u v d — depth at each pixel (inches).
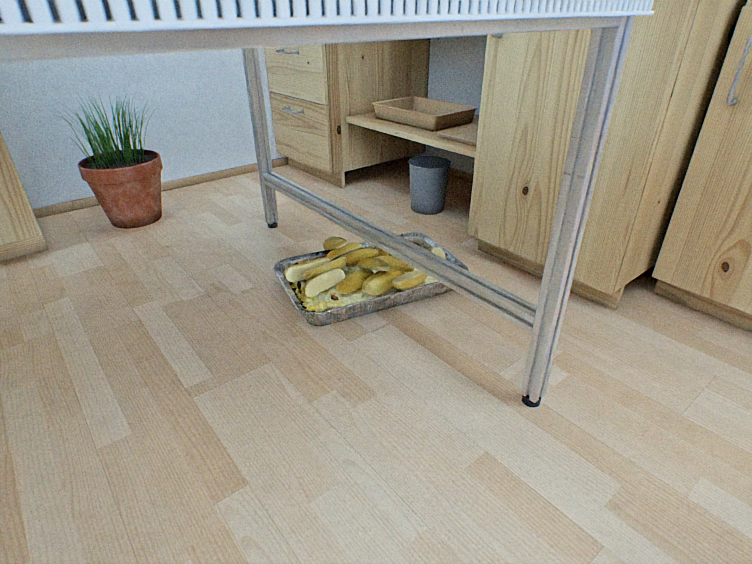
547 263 33.21
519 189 53.09
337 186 87.15
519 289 55.77
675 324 49.60
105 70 73.05
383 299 50.50
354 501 32.04
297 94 82.62
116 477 33.72
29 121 69.59
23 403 40.01
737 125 41.50
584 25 22.80
